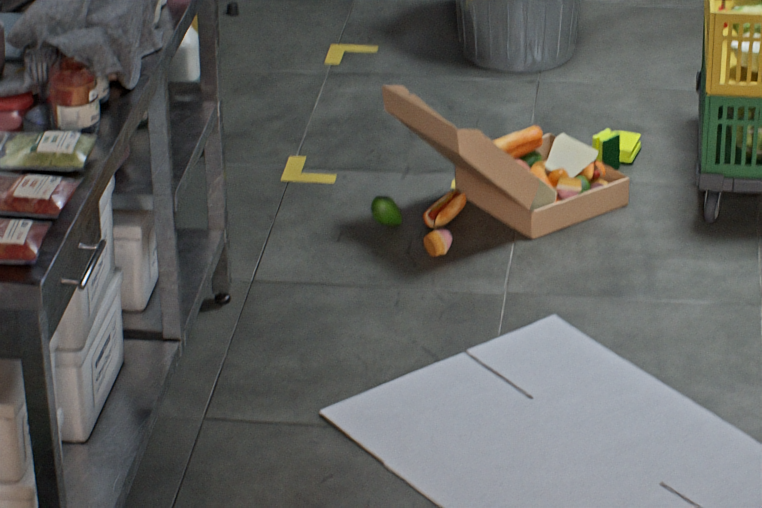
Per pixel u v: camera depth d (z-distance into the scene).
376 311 5.123
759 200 5.677
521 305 5.169
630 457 4.612
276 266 5.296
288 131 5.954
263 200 5.595
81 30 4.011
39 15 4.114
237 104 6.096
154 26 4.365
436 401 4.776
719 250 5.435
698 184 5.482
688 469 4.578
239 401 4.763
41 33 4.109
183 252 4.930
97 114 3.921
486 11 6.249
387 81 6.258
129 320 4.659
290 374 4.868
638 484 4.525
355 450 4.613
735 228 5.539
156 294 4.760
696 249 5.436
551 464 4.580
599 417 4.744
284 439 4.639
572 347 4.994
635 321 5.120
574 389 4.840
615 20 6.699
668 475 4.557
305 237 5.429
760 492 4.509
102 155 3.852
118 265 4.637
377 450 4.603
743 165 5.468
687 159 5.874
